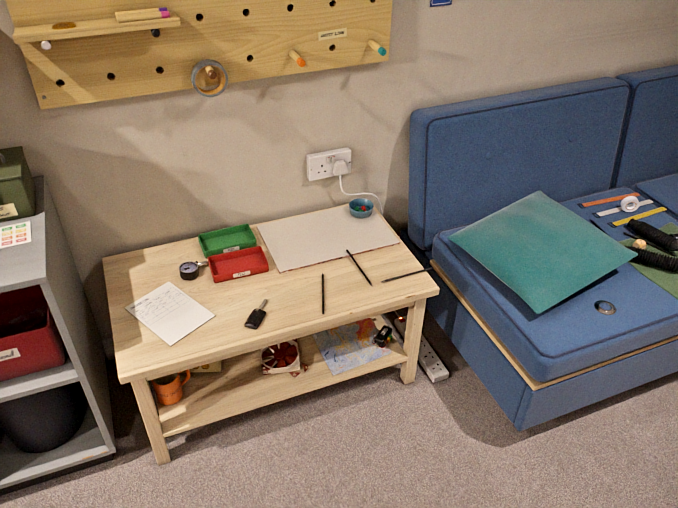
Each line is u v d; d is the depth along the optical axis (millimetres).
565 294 1624
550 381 1610
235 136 1739
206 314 1594
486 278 1762
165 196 1768
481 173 1997
